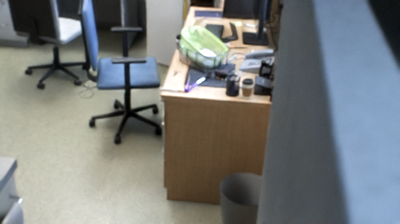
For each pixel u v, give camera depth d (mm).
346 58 305
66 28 4453
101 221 3106
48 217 3116
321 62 303
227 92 2939
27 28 4230
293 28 580
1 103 4240
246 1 3931
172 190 3260
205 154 3102
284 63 689
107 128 3987
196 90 2987
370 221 184
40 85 4448
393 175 209
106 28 5727
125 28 3941
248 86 2868
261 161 3091
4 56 5003
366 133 235
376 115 249
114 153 3709
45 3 4032
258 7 3404
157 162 3639
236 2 3942
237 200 3085
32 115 4102
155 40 4899
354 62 301
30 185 3364
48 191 3321
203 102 2927
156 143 3841
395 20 921
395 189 201
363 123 242
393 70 294
